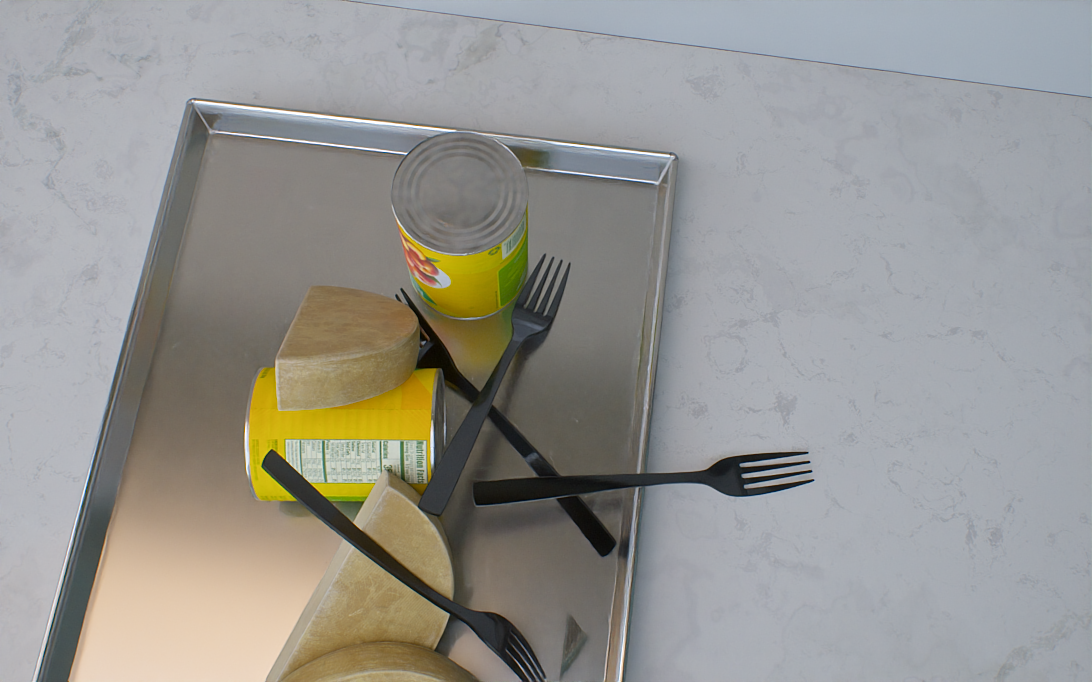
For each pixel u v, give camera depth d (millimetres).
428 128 736
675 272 731
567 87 776
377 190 749
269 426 618
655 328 691
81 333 717
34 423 698
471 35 790
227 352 712
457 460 620
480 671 648
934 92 774
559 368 708
